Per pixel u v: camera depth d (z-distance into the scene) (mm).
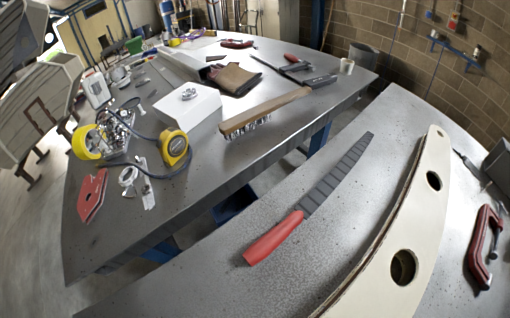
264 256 226
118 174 375
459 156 298
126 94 705
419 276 140
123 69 712
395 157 332
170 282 218
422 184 232
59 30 4704
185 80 653
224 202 1250
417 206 209
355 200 284
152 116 525
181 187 338
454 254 161
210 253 251
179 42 1253
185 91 491
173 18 4787
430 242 166
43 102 1239
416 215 200
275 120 444
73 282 187
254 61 730
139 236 270
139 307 183
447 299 115
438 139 293
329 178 308
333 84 551
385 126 400
